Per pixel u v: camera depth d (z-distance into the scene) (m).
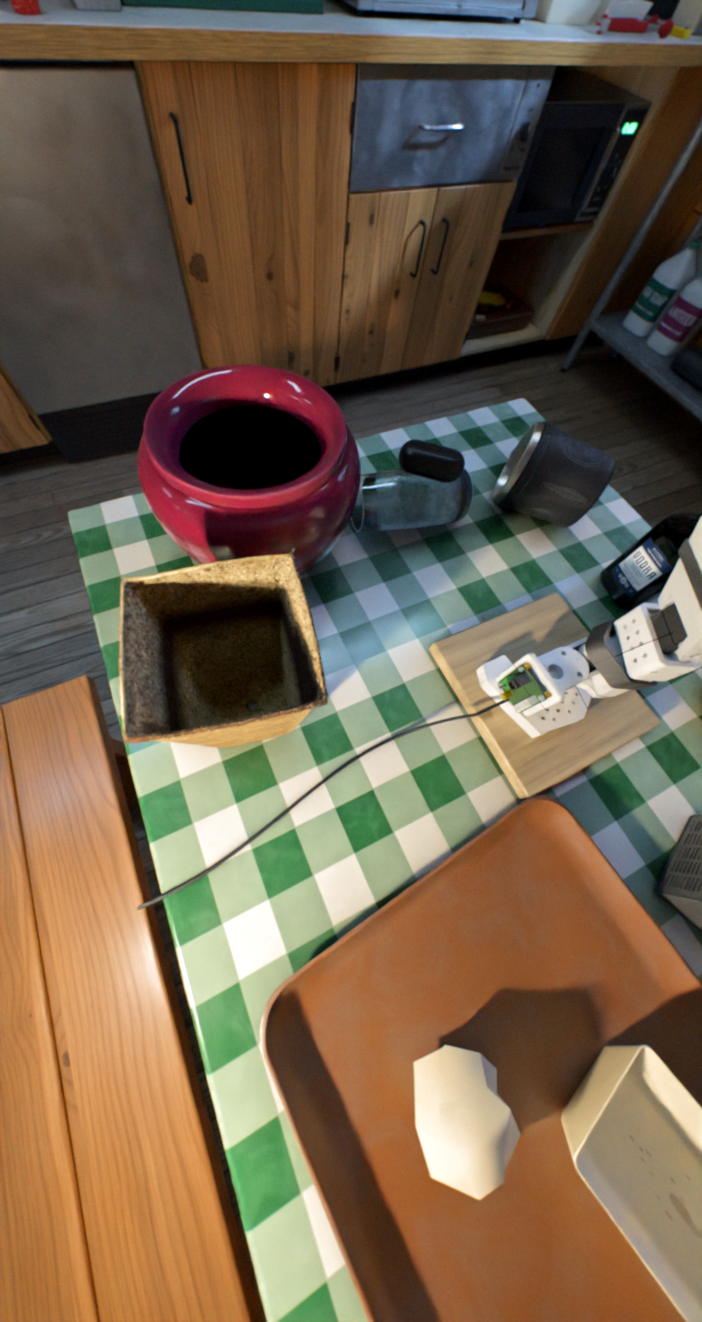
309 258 1.220
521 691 0.313
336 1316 0.220
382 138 1.061
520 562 0.464
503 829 0.327
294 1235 0.231
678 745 0.380
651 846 0.339
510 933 0.300
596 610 0.442
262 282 1.221
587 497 0.426
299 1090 0.250
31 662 1.127
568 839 0.328
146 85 0.840
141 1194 0.423
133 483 1.445
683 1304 0.210
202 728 0.201
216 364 1.366
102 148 0.875
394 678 0.388
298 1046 0.263
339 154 1.052
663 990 0.292
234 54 0.838
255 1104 0.253
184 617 0.281
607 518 0.506
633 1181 0.247
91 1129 0.441
